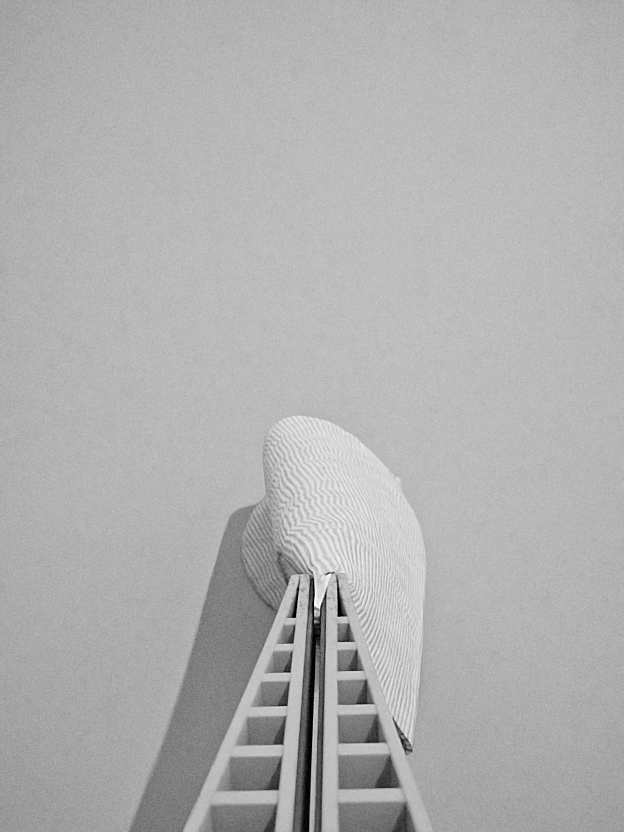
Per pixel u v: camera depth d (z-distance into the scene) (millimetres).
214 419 333
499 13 332
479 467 332
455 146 332
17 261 333
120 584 333
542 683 332
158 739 333
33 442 333
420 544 239
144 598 333
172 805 333
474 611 332
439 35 332
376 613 170
